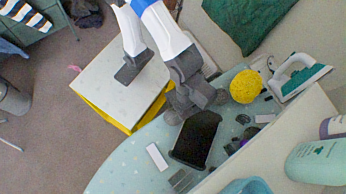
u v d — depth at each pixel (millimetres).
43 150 1343
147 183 619
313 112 389
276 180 333
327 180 247
